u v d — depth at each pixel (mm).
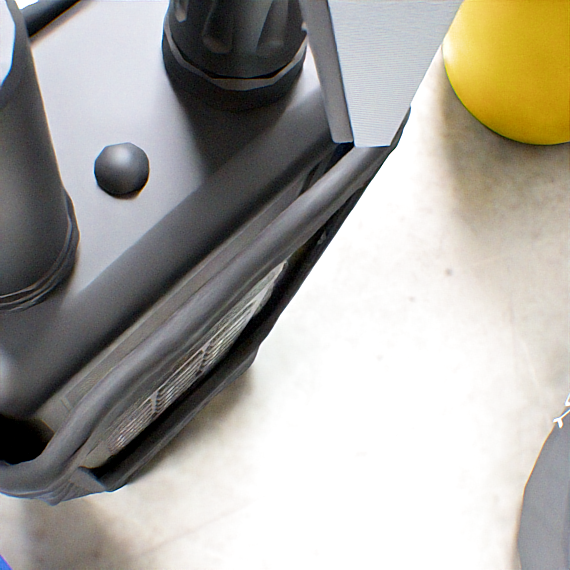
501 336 266
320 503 245
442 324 264
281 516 242
